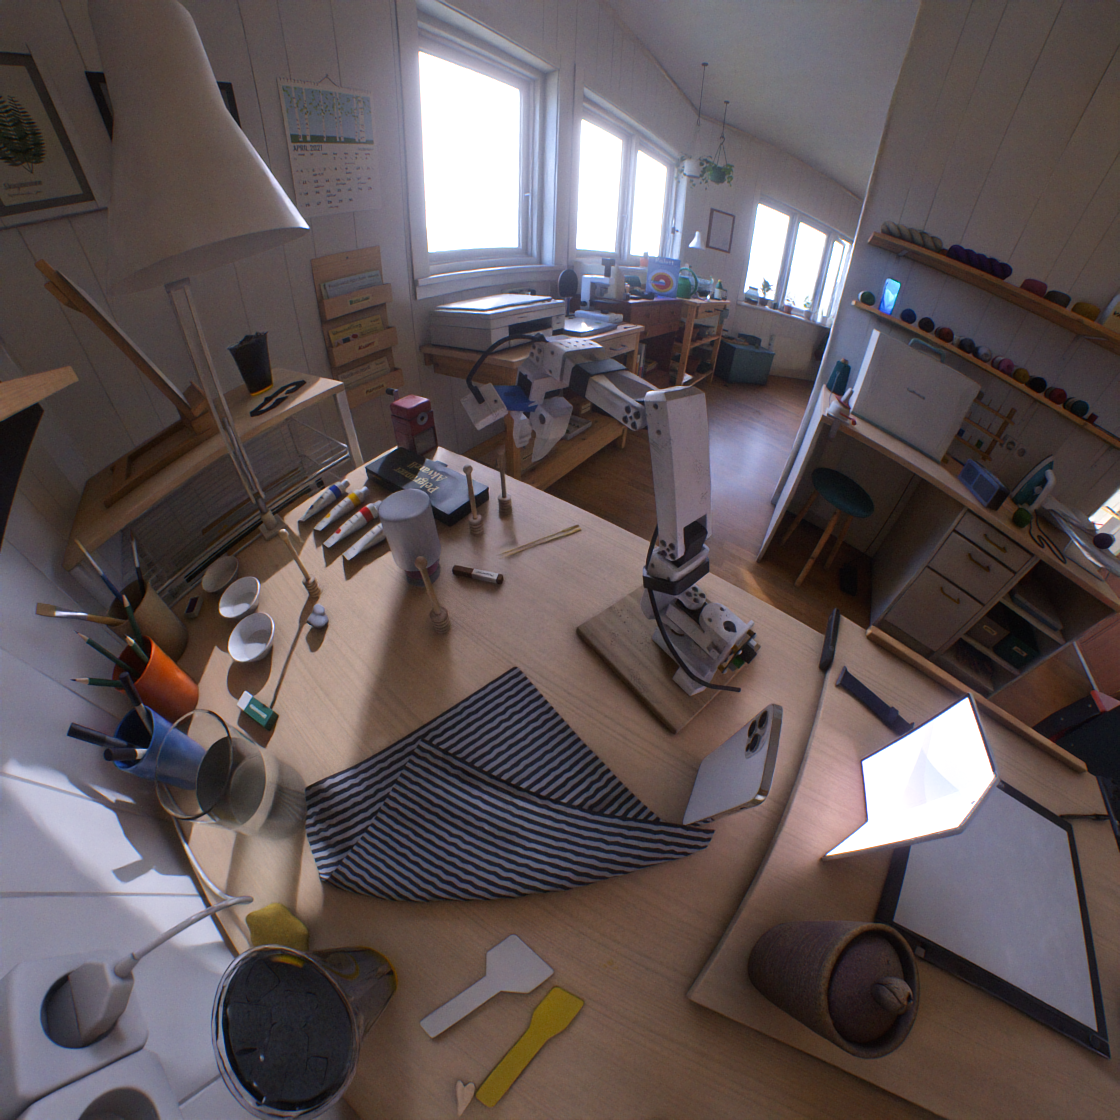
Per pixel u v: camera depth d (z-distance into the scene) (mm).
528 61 708
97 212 264
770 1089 100
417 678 380
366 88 480
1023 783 212
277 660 377
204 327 617
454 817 283
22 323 252
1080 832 148
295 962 109
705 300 2188
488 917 223
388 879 230
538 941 209
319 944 180
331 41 338
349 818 262
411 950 193
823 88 829
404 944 196
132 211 67
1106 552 493
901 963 96
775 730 200
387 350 1184
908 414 910
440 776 308
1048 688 936
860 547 1635
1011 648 824
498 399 354
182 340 583
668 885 242
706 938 203
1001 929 120
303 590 453
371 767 307
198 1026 85
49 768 125
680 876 247
